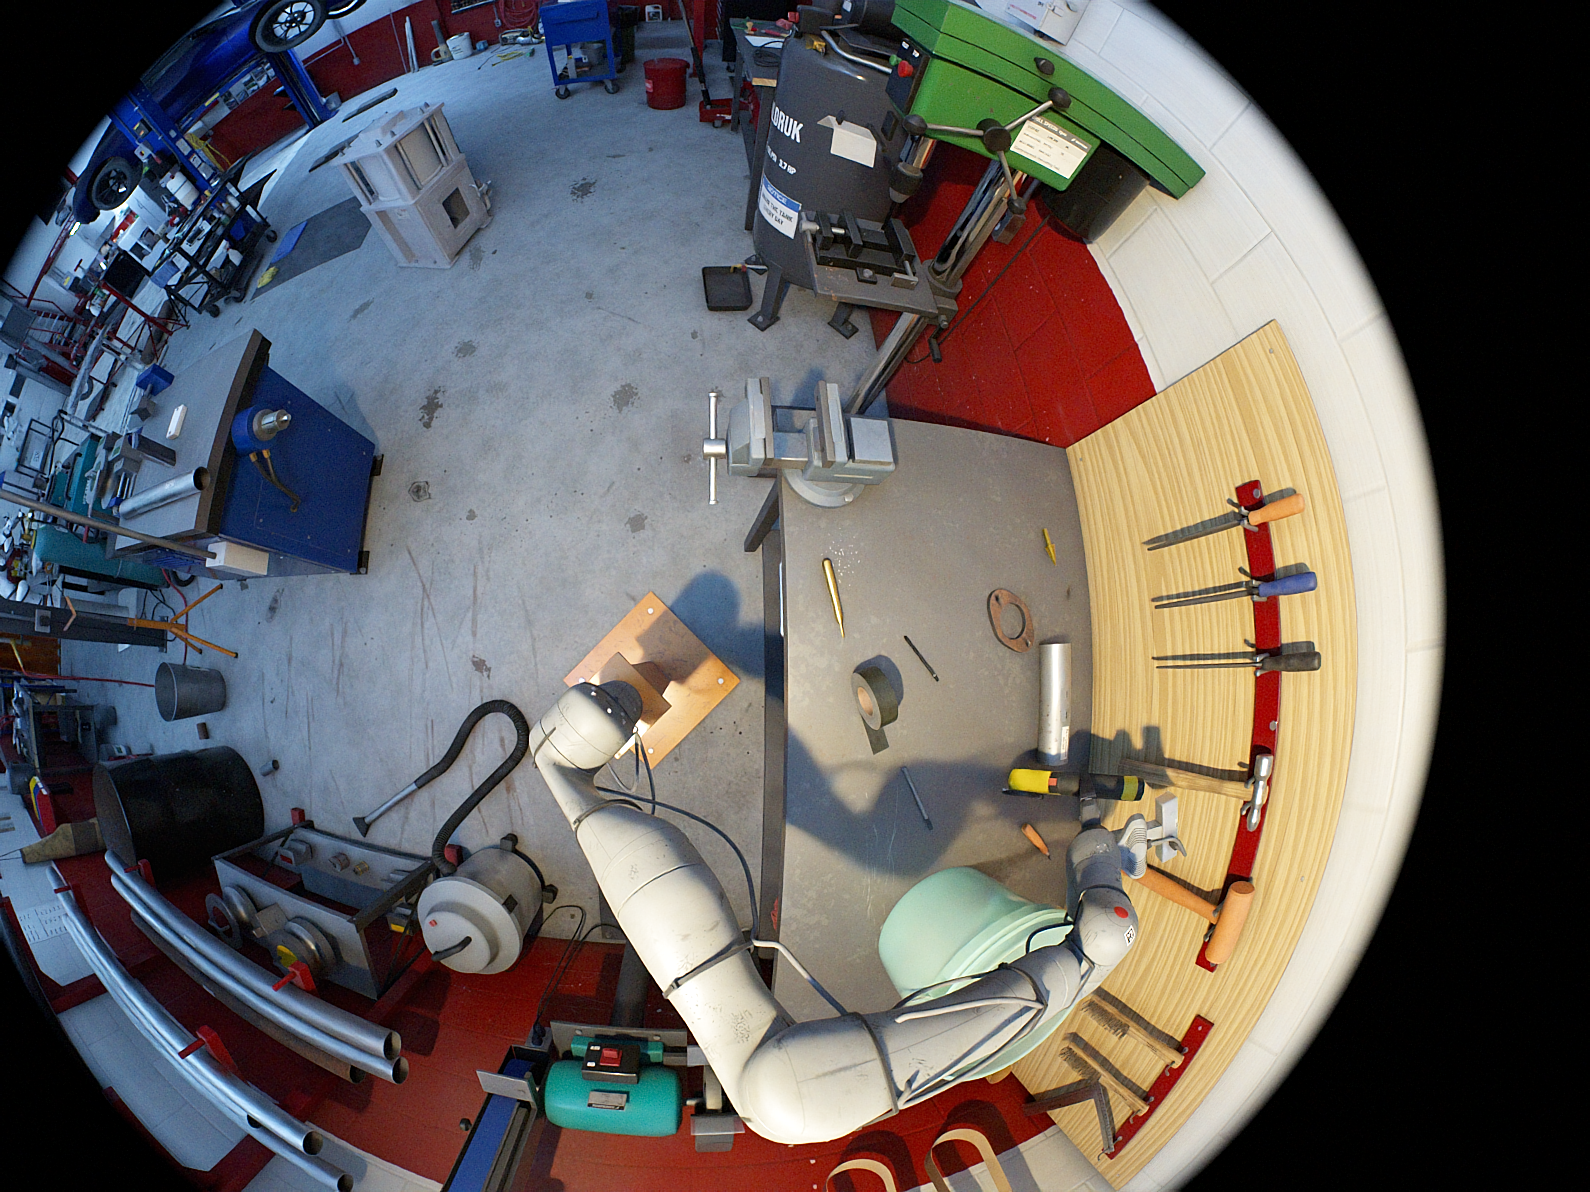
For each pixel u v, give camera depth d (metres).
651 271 1.767
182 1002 0.386
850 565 0.712
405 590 1.614
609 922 1.468
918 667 0.695
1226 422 0.318
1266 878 0.181
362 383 1.717
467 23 1.833
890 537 0.717
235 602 1.607
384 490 1.657
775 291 1.531
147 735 1.514
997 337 0.924
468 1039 0.835
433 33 1.792
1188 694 0.440
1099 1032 0.376
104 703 1.520
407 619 1.602
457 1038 0.827
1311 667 0.173
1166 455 0.468
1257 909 0.173
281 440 1.038
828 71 0.574
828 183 0.953
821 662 0.696
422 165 1.213
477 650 1.591
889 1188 0.308
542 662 1.588
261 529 1.002
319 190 1.973
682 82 1.741
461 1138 0.467
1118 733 0.602
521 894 1.257
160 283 1.085
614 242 1.791
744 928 1.480
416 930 1.243
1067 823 0.662
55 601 0.861
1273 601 0.264
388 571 1.621
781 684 1.400
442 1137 0.450
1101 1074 0.278
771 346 1.721
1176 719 0.461
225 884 0.889
